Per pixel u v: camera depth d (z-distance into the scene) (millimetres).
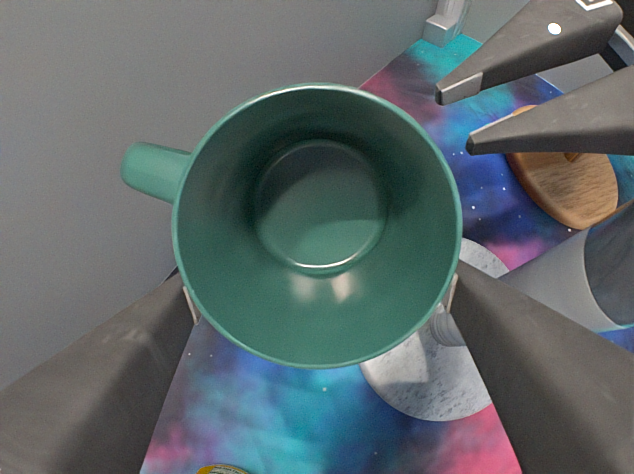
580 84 300
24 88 79
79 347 52
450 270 79
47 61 81
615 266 52
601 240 59
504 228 258
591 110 75
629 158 286
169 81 143
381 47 307
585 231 70
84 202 141
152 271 235
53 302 152
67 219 136
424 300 86
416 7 301
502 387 56
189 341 236
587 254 64
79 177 130
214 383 222
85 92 105
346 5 211
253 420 211
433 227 95
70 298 165
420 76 339
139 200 180
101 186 147
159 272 244
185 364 229
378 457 195
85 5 79
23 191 103
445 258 83
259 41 175
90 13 83
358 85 328
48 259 135
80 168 127
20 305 128
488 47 95
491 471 180
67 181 124
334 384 219
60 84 92
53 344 167
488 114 313
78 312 178
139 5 98
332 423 208
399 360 207
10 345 130
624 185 270
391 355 209
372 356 84
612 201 242
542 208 258
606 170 257
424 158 82
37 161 103
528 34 87
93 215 152
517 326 56
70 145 115
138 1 96
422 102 320
